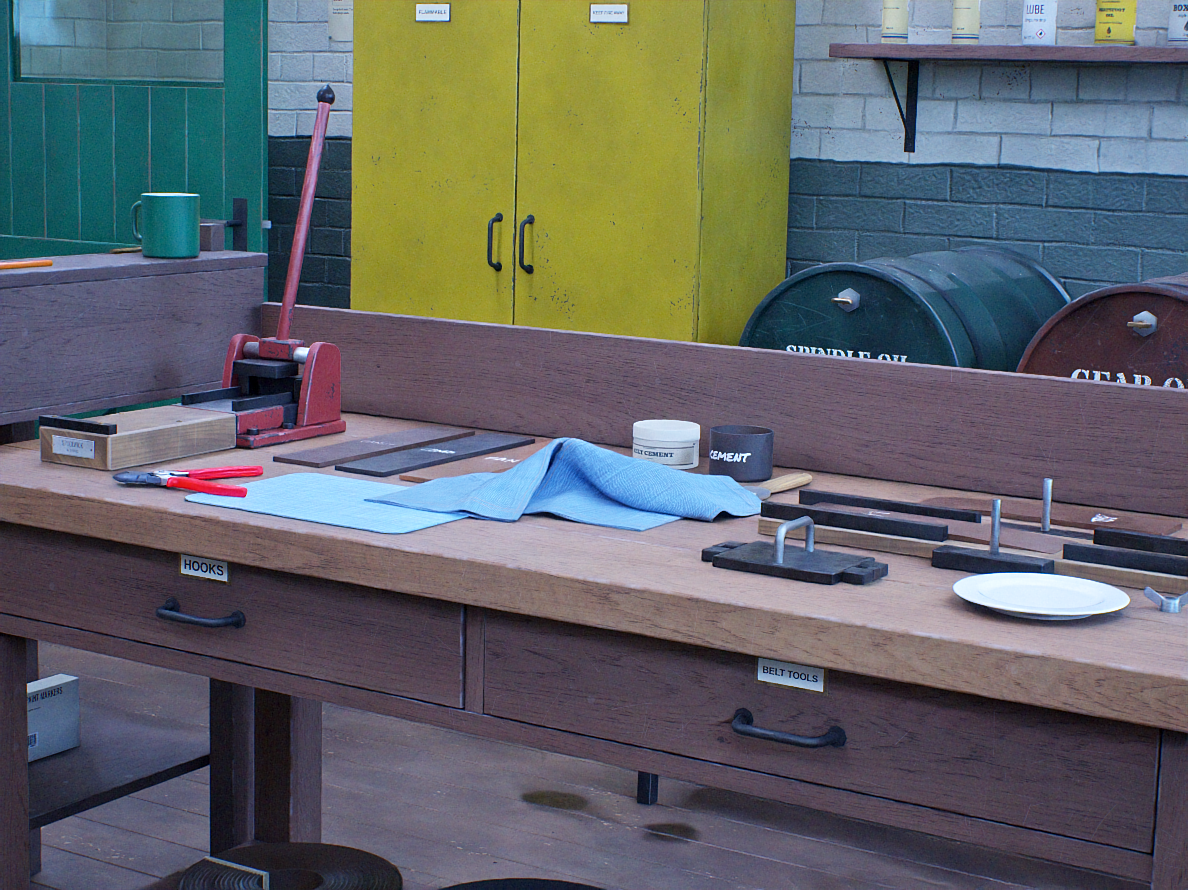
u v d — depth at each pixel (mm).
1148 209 4422
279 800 3225
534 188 4689
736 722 2064
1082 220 4499
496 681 2249
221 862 2940
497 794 4110
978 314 4054
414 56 4815
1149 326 3651
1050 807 1937
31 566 2599
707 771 2130
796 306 4046
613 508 2458
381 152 4897
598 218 4611
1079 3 4446
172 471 2546
